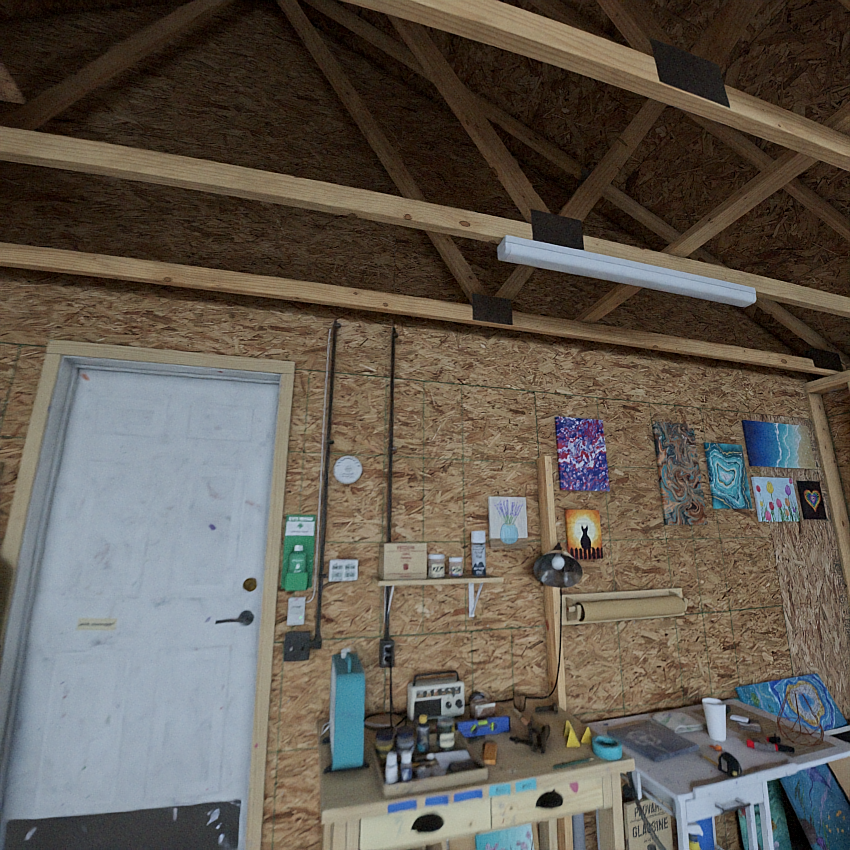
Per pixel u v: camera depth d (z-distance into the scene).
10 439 1.634
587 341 2.507
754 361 2.566
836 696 2.395
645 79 0.939
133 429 1.865
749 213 2.371
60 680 1.585
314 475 1.916
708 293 1.705
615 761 1.374
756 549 2.483
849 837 1.825
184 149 2.122
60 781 1.508
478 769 1.281
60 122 1.984
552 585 1.939
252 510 1.918
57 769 1.515
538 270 2.536
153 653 1.690
